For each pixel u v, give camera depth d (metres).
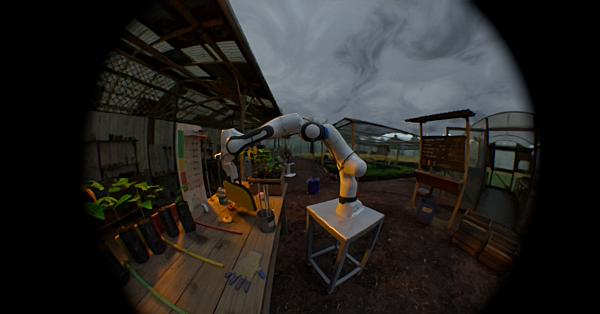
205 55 1.065
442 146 1.275
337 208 0.772
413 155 25.881
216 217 0.616
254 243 0.475
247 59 1.202
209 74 1.737
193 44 0.696
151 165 1.251
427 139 1.622
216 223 0.555
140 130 0.855
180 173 0.509
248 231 0.560
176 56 0.800
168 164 1.819
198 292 0.129
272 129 0.546
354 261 0.853
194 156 0.662
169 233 0.278
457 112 0.718
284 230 1.530
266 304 0.411
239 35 0.693
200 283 0.165
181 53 0.745
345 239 0.508
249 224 0.628
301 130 0.572
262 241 0.501
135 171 0.785
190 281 0.151
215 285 0.188
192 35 0.491
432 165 1.525
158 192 1.421
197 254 0.284
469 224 0.519
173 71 1.248
